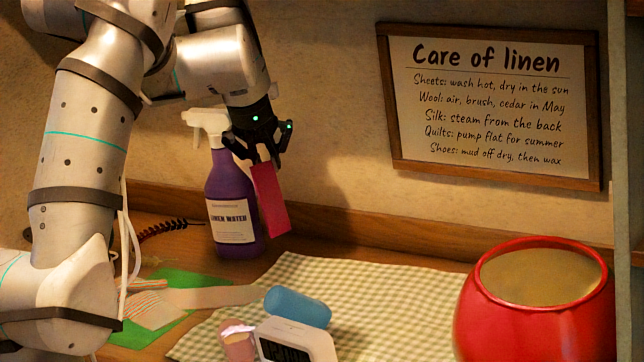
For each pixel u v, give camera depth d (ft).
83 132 4.920
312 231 7.857
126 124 5.036
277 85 7.255
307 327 6.362
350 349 6.604
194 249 7.989
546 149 6.728
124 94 4.984
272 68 7.492
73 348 4.911
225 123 7.342
